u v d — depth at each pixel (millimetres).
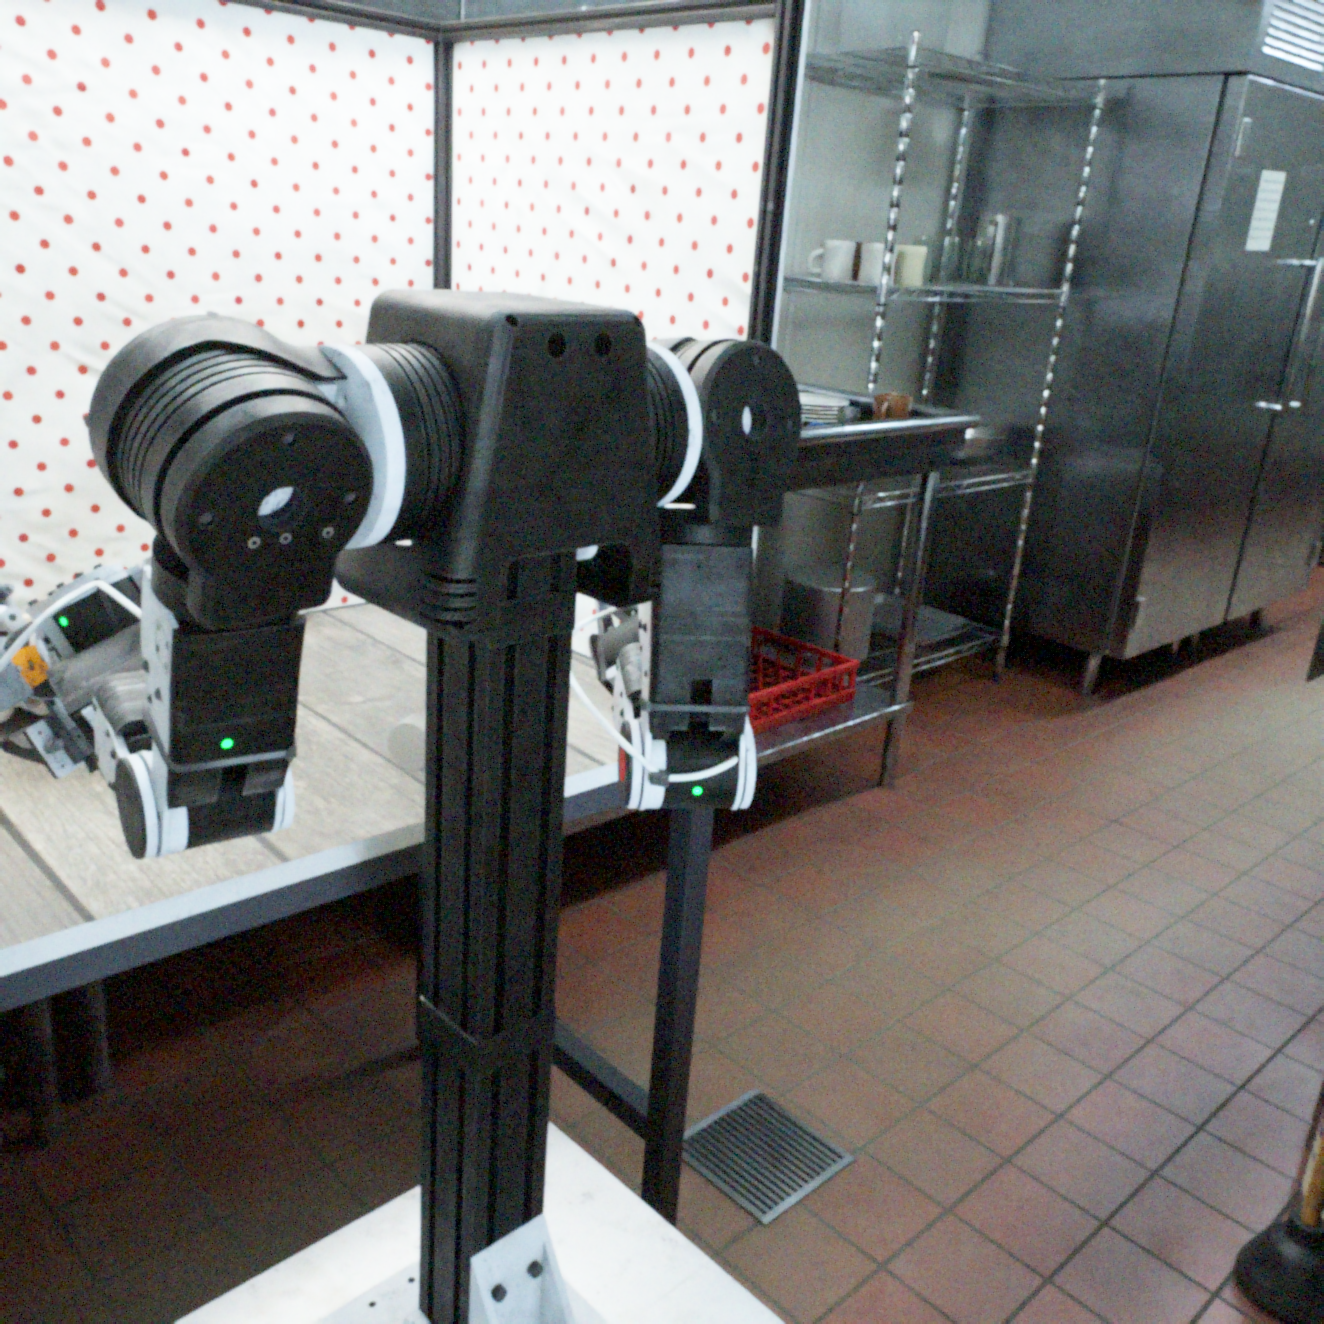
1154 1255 1718
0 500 1366
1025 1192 1809
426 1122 824
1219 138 3255
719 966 2295
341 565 677
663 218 1336
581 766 1262
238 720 629
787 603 3487
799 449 2423
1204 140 3281
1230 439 3765
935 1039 2135
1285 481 4175
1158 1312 1628
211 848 1054
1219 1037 2206
